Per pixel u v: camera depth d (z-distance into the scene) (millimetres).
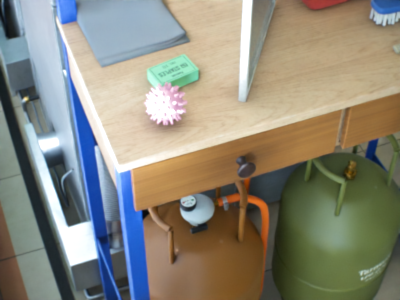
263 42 1310
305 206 1743
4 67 2591
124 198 1207
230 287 1627
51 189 2100
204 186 1245
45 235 2226
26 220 2266
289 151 1264
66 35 1328
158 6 1363
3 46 2507
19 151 2446
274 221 2272
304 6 1388
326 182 1732
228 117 1196
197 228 1596
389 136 1697
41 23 1810
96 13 1352
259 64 1279
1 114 2563
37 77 2419
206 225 1601
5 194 2332
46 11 1640
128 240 1289
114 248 1971
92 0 1357
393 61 1289
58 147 2239
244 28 1110
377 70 1273
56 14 1524
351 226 1702
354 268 1761
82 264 1947
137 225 1269
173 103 1145
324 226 1714
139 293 1420
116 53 1286
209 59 1286
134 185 1178
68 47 1309
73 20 1352
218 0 1397
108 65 1275
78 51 1299
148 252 1656
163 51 1299
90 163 1633
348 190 1714
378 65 1282
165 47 1302
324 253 1731
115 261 1991
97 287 2114
